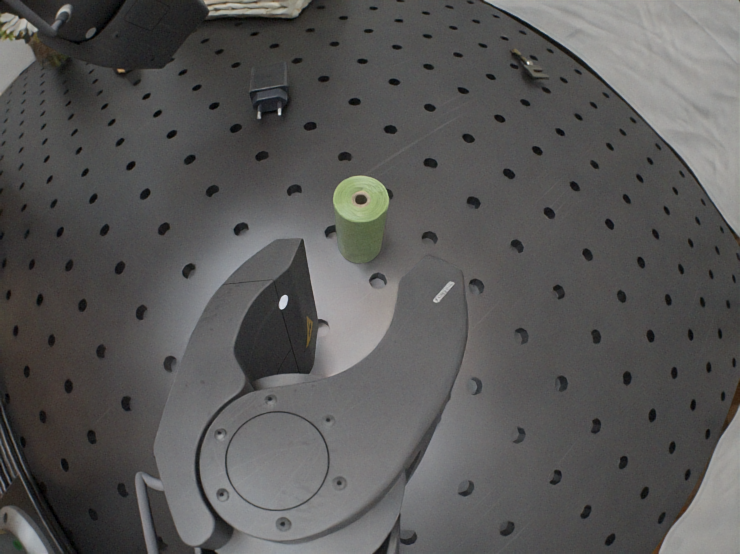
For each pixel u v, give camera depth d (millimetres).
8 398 203
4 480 157
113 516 183
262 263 134
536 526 199
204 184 273
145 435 208
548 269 262
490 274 258
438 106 311
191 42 347
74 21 105
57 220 259
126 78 327
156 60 186
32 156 289
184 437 79
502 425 224
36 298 233
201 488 72
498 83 331
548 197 284
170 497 67
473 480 211
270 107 293
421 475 212
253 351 118
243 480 73
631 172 306
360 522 77
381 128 297
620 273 265
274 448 79
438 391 90
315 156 284
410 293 120
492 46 357
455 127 303
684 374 237
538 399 230
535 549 193
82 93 324
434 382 92
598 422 227
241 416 85
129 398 225
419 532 199
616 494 204
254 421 84
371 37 347
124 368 222
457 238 266
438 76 327
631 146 321
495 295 253
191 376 93
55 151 289
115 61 157
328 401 89
